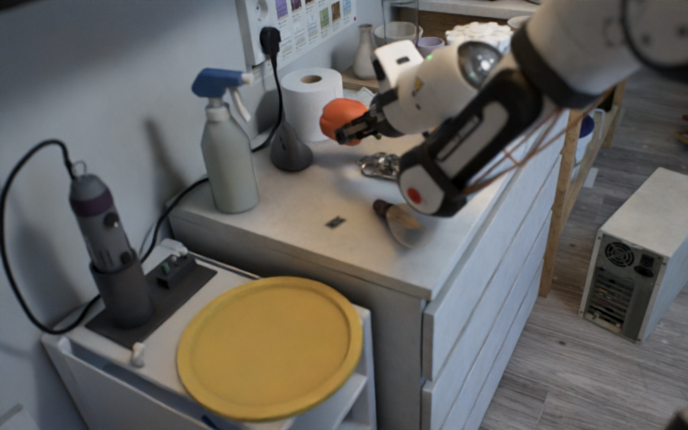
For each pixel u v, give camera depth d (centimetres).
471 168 64.3
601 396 150.2
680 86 291.6
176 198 98.8
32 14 73.5
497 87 56.9
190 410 88.0
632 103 280.1
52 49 77.0
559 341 165.6
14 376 84.4
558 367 158.4
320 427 84.3
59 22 76.9
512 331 148.0
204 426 72.2
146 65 91.0
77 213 72.7
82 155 85.0
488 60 69.1
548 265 172.3
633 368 156.6
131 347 81.1
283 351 78.9
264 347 79.7
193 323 83.3
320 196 98.3
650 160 238.6
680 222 153.7
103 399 85.8
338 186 100.5
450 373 98.8
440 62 70.1
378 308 86.3
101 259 77.0
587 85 54.2
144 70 90.9
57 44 77.4
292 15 119.9
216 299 87.0
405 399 95.6
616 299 162.9
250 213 95.6
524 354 162.7
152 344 82.1
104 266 77.8
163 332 83.8
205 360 78.5
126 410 83.3
